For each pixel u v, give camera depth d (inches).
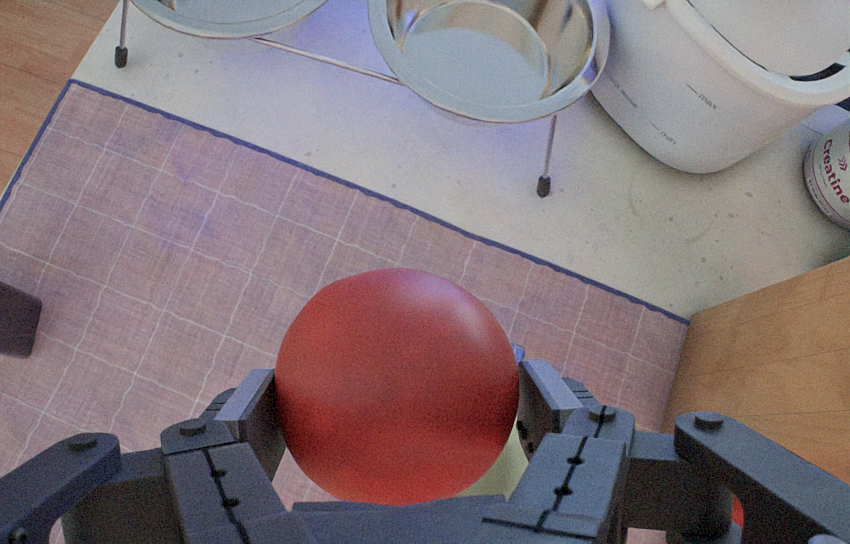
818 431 11.11
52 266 16.71
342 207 18.13
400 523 3.21
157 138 17.97
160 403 16.21
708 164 18.68
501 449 5.57
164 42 18.79
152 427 16.04
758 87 14.32
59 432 15.70
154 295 16.87
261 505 2.95
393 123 19.01
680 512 4.18
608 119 19.98
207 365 16.60
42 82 55.19
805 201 20.21
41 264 16.68
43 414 15.75
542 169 19.24
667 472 4.16
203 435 4.26
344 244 17.87
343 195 18.22
